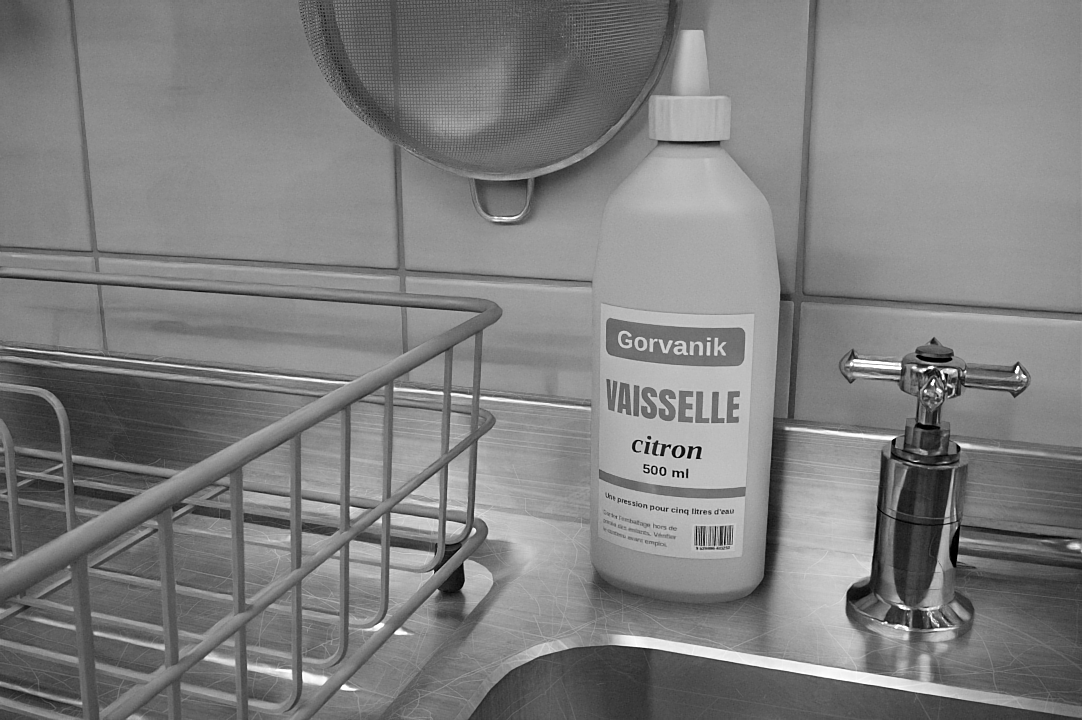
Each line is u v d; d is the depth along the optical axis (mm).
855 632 429
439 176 541
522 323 546
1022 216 454
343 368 589
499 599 459
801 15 464
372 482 579
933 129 458
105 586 484
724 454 434
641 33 453
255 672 414
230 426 603
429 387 555
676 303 421
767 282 422
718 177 413
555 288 535
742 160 488
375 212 559
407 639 439
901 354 485
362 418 571
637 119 500
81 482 541
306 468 592
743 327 422
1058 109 439
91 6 588
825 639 424
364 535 534
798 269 494
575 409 527
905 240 473
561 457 536
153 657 424
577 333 537
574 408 528
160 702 393
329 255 575
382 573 391
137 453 631
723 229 411
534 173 511
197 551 520
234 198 586
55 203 630
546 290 537
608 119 505
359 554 517
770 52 472
